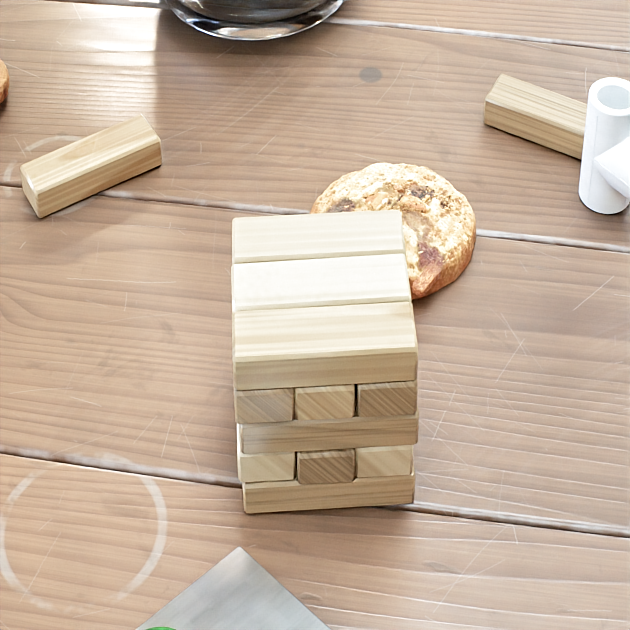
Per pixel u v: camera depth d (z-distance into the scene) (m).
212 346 0.660
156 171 0.749
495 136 0.763
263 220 0.598
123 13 0.854
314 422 0.564
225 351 0.658
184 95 0.795
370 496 0.589
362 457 0.576
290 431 0.566
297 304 0.564
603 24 0.836
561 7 0.849
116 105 0.790
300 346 0.547
